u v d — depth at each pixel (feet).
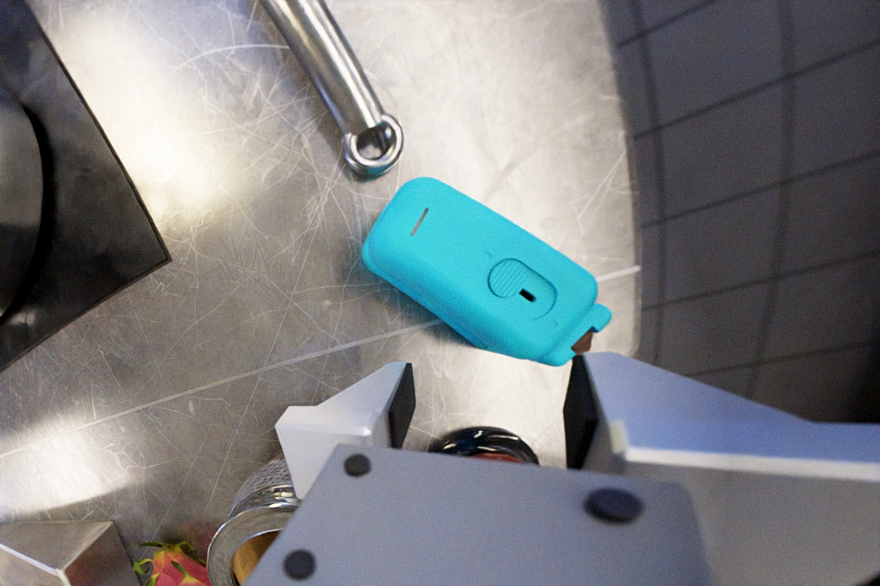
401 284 0.365
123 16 0.365
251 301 0.578
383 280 0.402
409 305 0.391
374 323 0.447
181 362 0.743
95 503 1.174
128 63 0.424
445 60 0.181
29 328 0.982
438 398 0.417
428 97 0.219
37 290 0.892
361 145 0.312
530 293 0.203
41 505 1.404
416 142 0.261
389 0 0.174
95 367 0.905
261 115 0.372
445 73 0.190
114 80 0.460
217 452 0.792
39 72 0.518
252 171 0.441
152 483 0.970
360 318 0.460
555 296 0.183
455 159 0.240
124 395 0.890
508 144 0.189
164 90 0.429
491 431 0.357
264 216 0.477
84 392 0.972
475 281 0.240
